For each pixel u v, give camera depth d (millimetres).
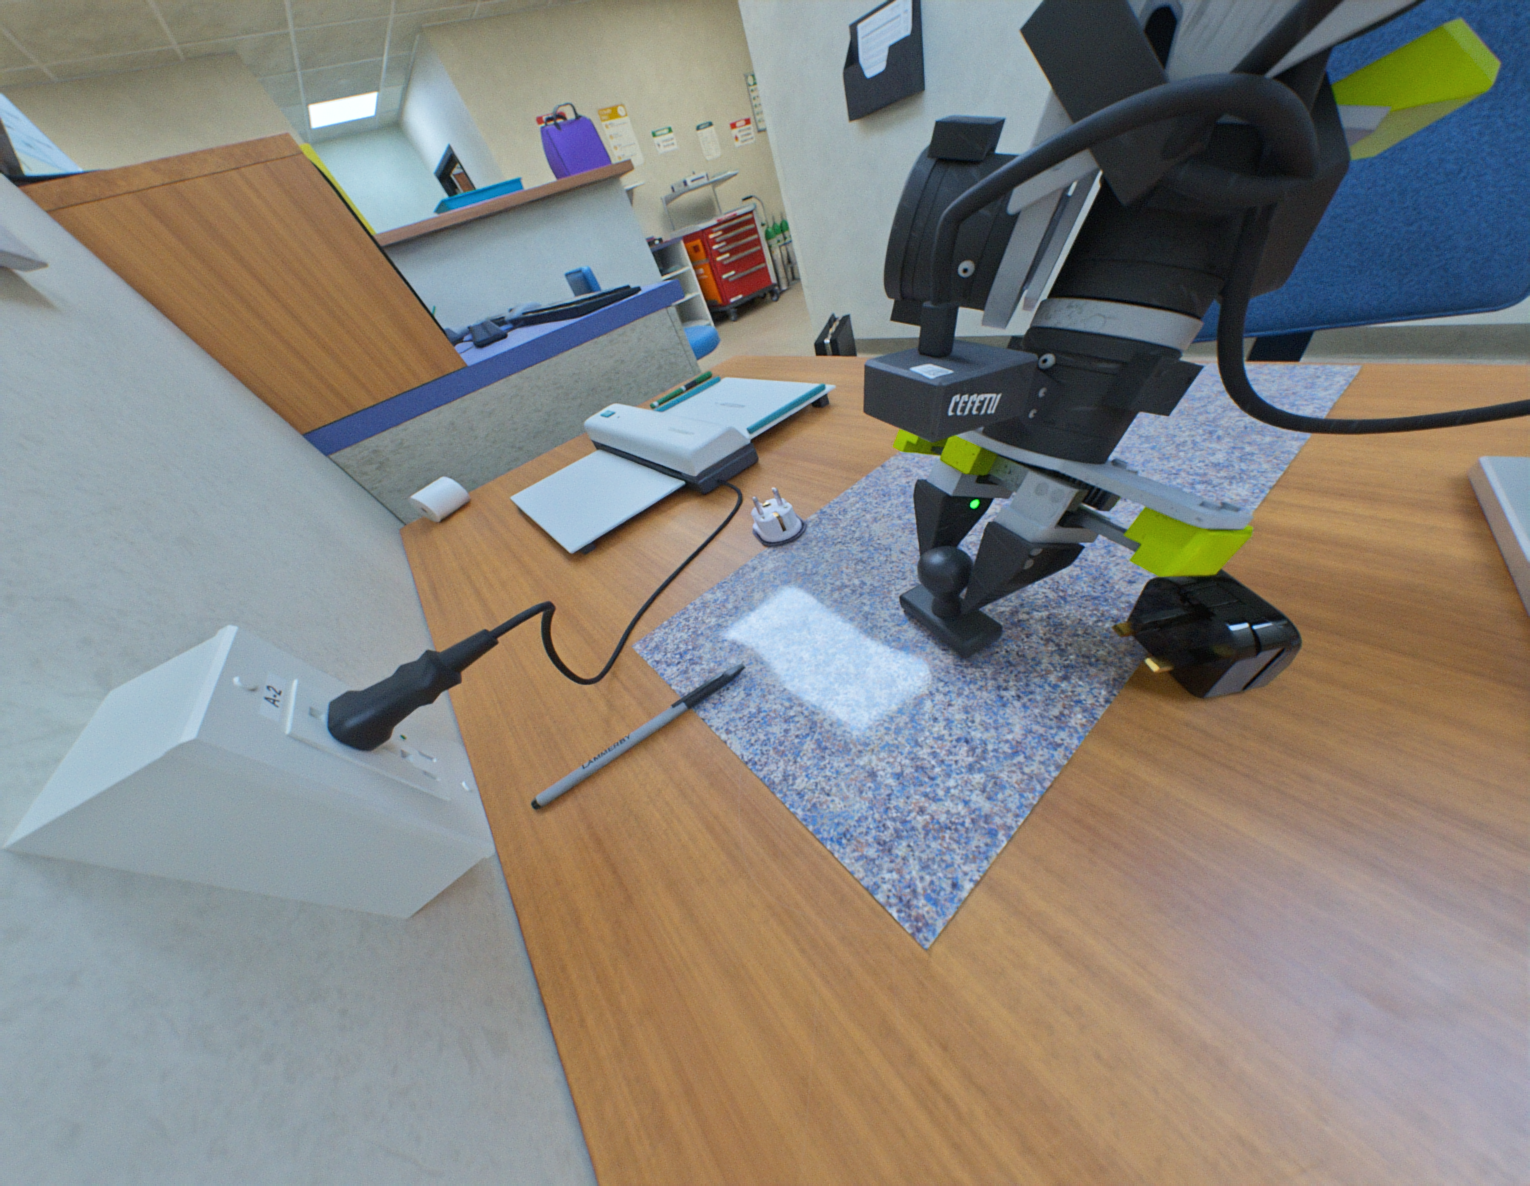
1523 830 153
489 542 569
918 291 197
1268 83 100
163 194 523
